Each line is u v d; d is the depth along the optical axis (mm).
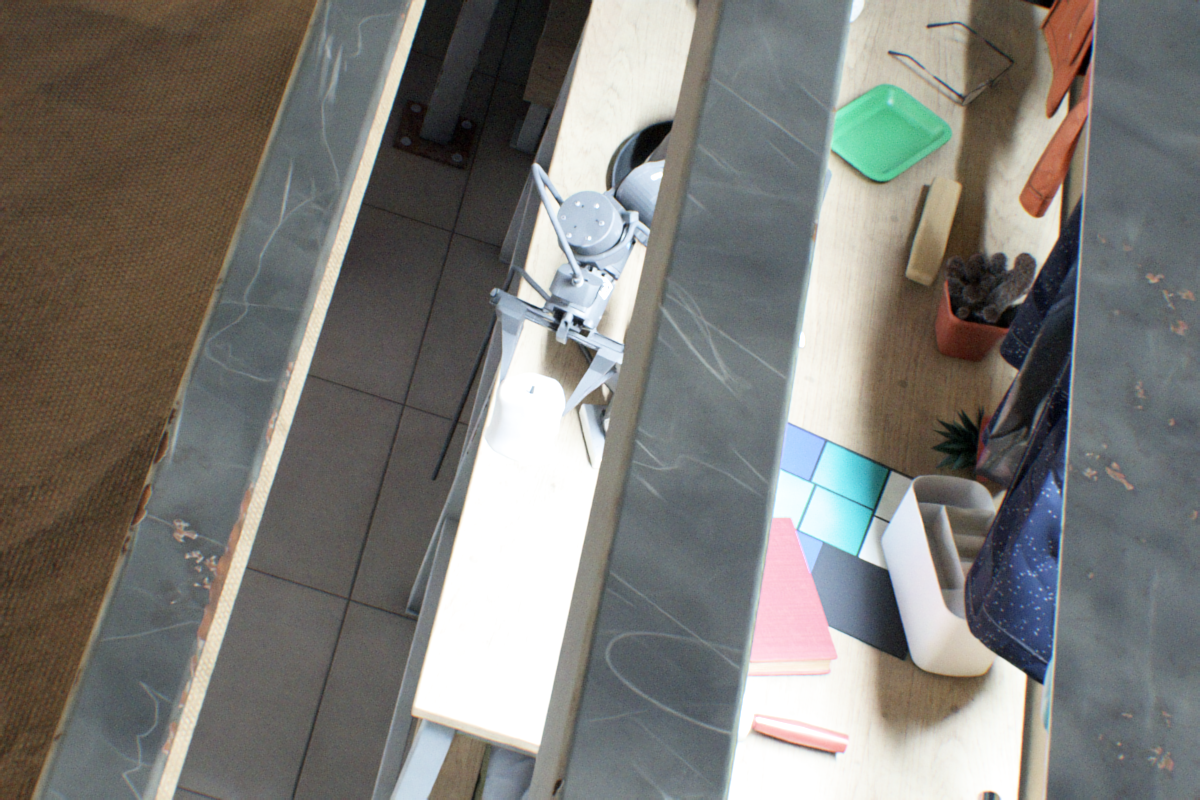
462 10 5062
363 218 5092
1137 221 2212
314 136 854
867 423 3996
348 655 4483
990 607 3421
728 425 816
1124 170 2246
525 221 4883
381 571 4604
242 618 4475
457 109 5197
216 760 4298
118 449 823
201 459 765
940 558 3772
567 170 4162
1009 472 3681
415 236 5098
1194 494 2039
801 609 3703
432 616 4300
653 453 802
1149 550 1992
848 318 4119
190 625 731
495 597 3632
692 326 837
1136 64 2336
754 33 929
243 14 966
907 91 4475
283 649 4458
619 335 3979
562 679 773
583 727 736
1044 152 3954
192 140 923
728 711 751
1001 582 3397
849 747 3627
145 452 816
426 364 4911
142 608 730
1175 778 1868
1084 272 2158
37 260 898
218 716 4348
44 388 854
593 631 757
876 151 4362
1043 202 3950
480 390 4613
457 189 5200
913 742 3659
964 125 4459
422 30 5447
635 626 761
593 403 3886
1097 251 2177
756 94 910
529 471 3779
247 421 778
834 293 4144
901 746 3650
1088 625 1933
